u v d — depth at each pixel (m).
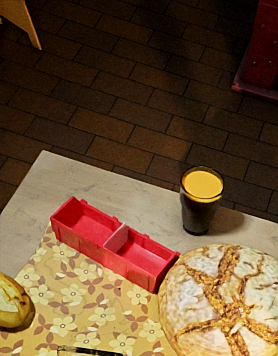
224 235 1.164
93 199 1.171
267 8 2.371
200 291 0.996
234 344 0.959
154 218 1.165
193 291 0.998
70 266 1.078
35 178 1.180
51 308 1.027
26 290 1.039
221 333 0.961
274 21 2.403
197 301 0.987
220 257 1.045
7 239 1.094
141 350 1.005
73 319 1.021
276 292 1.016
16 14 2.509
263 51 2.512
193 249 1.136
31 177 1.180
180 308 0.985
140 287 1.073
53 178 1.186
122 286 1.069
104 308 1.040
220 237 1.160
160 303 1.010
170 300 1.000
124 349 1.002
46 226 1.121
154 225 1.155
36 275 1.058
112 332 1.016
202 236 1.156
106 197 1.178
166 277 1.038
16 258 1.074
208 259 1.041
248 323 0.977
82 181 1.192
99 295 1.053
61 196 1.164
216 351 0.954
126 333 1.019
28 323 1.006
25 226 1.114
